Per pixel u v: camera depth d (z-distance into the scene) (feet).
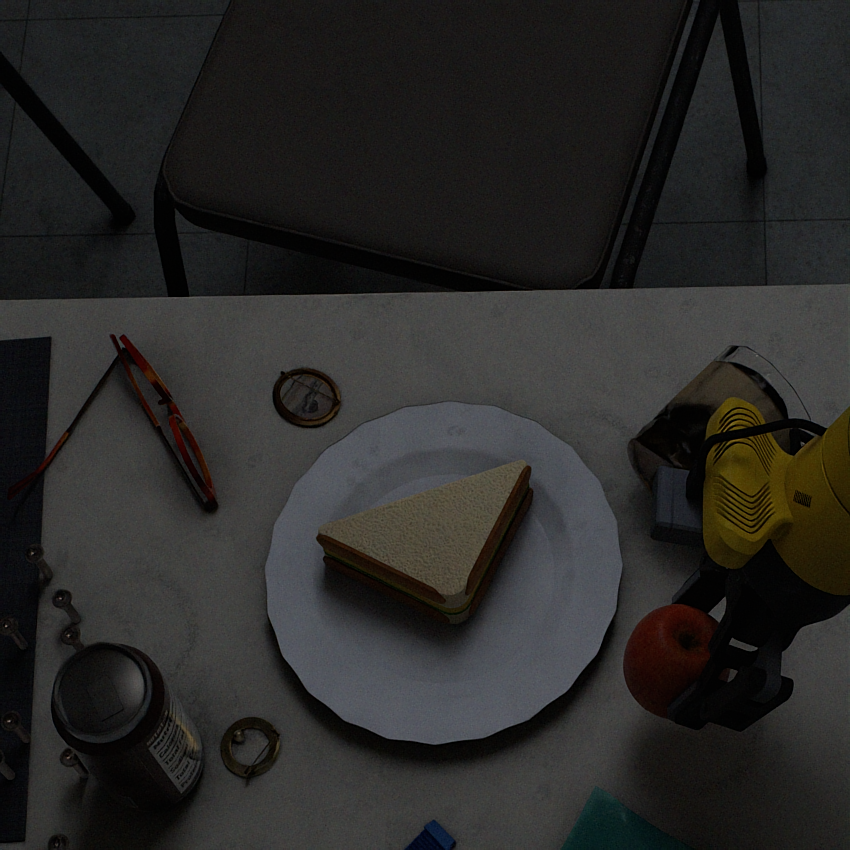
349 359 4.150
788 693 3.238
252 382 4.141
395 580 3.799
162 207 5.659
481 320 4.168
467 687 3.832
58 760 3.847
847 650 3.847
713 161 7.206
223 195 5.425
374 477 4.002
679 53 7.393
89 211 7.267
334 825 3.768
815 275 7.004
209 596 3.962
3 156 7.379
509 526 3.913
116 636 3.940
